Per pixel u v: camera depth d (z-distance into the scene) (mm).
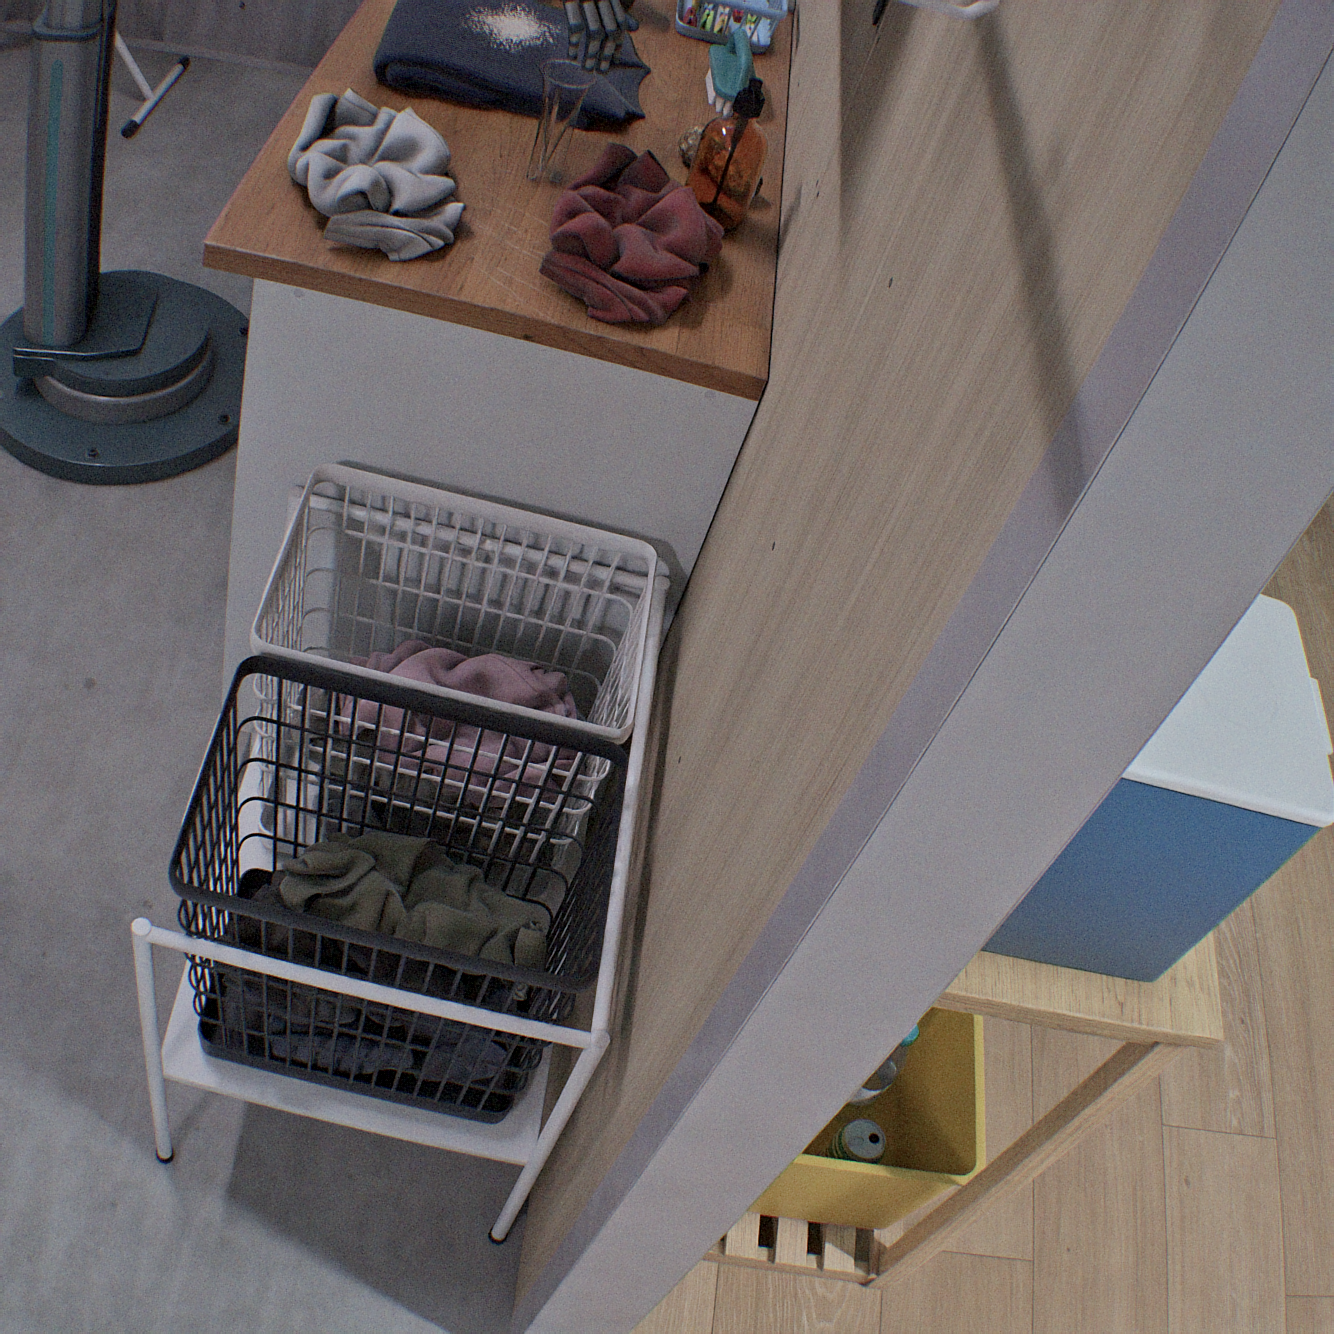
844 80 1518
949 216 943
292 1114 1829
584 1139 1511
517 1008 1714
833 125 1520
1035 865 808
